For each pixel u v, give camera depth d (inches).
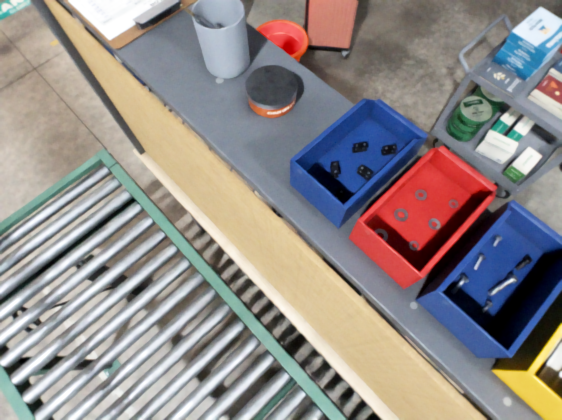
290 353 77.05
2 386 45.25
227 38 22.10
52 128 100.15
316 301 29.75
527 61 68.10
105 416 44.10
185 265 51.14
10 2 120.22
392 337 19.57
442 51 109.47
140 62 25.94
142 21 26.45
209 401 73.67
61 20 31.86
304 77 25.22
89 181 55.54
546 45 65.01
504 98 69.58
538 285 18.73
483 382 17.70
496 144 81.82
